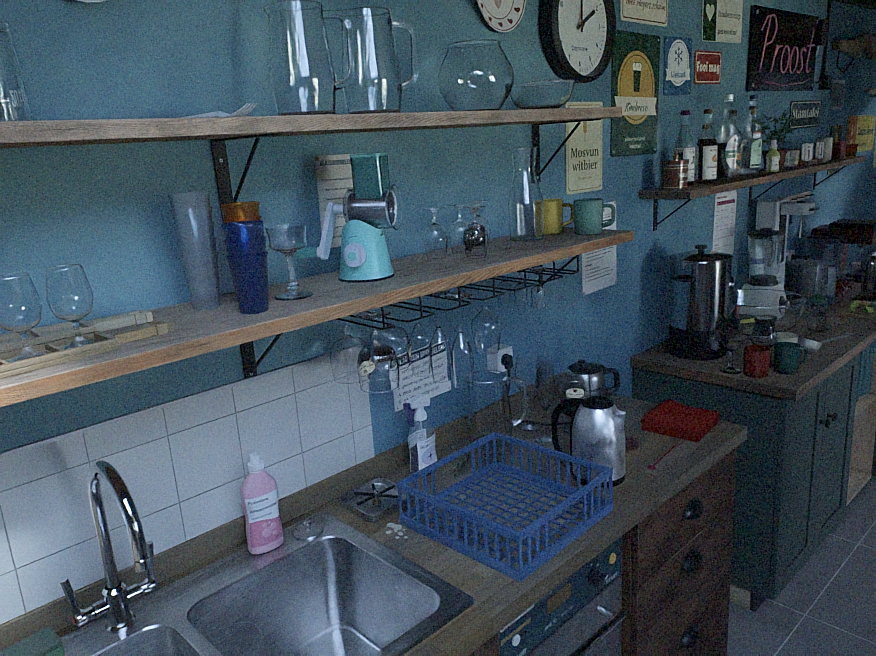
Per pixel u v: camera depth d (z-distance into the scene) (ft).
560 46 6.584
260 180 4.833
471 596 4.317
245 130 3.796
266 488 4.840
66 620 4.300
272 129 3.907
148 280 4.396
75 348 3.374
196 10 4.367
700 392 8.165
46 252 3.975
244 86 4.655
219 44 4.498
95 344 3.438
